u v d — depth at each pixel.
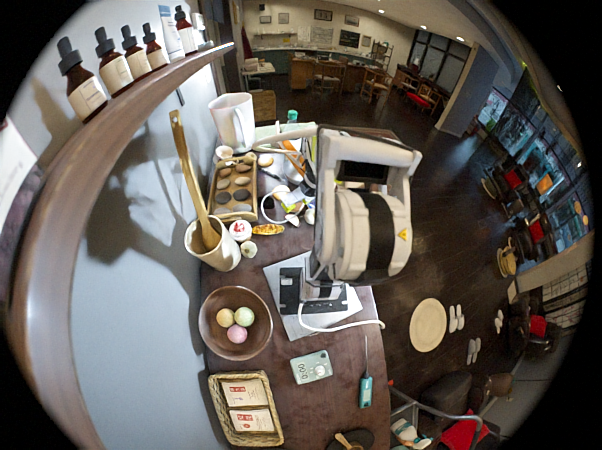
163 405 0.139
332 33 2.633
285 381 0.330
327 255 0.128
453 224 1.474
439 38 1.380
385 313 1.110
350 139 0.103
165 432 0.093
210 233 0.390
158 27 0.135
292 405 0.293
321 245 0.129
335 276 0.128
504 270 1.076
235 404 0.274
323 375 0.319
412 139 2.237
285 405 0.293
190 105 0.458
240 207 0.528
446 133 2.669
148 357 0.176
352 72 2.528
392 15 1.427
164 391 0.165
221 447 0.177
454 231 1.431
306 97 2.765
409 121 2.607
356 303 0.414
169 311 0.289
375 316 0.405
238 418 0.250
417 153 0.099
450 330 0.944
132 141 0.214
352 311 0.404
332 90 3.073
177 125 0.236
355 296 0.423
